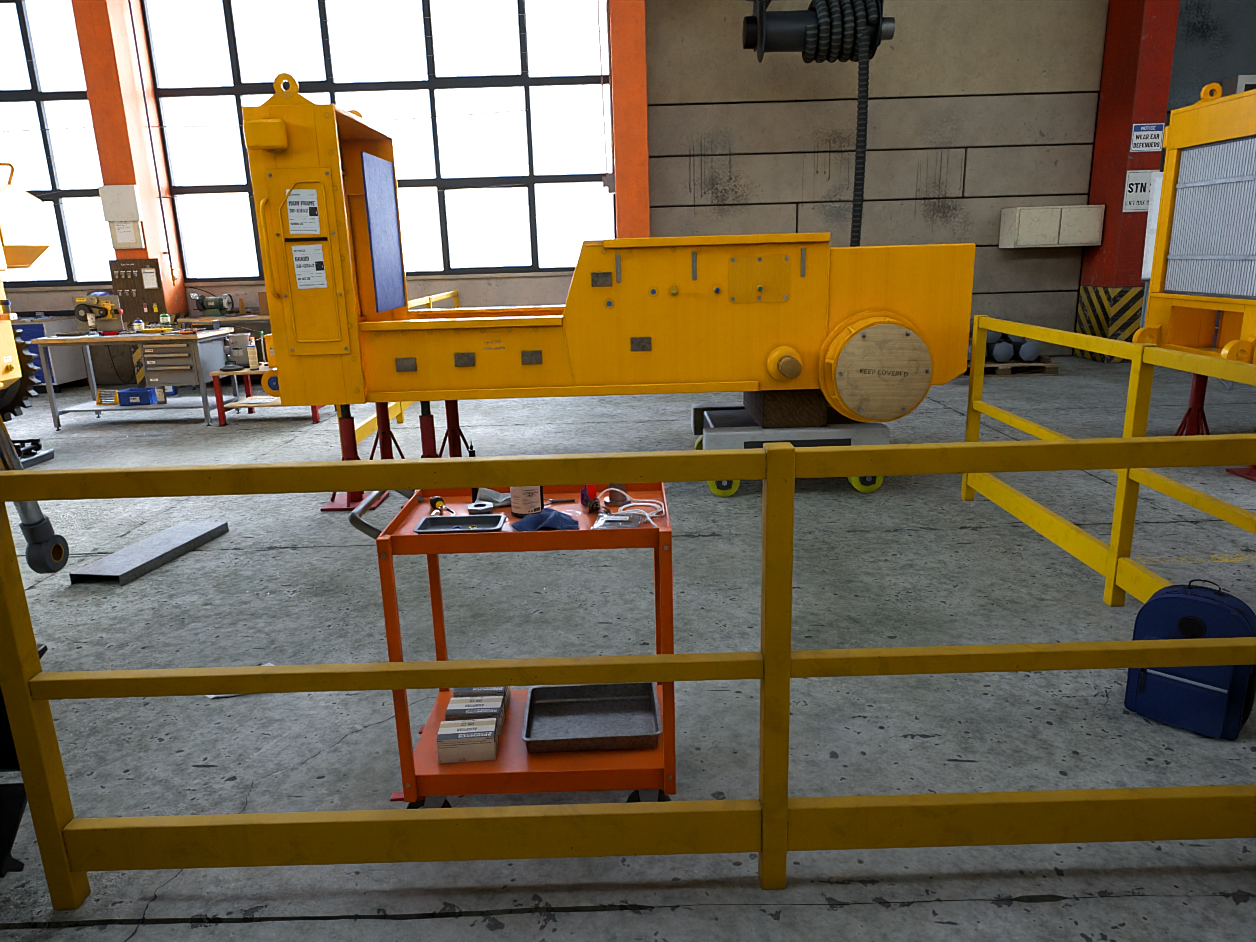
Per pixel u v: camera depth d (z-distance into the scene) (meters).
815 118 10.672
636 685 2.561
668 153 10.766
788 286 5.023
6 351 6.110
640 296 5.035
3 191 6.156
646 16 10.367
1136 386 3.405
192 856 2.068
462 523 2.197
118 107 9.870
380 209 5.611
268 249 4.826
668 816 2.048
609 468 1.831
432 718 2.493
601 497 2.435
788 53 10.480
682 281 5.014
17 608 1.922
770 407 5.338
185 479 1.832
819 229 11.008
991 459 1.831
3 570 1.883
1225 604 2.619
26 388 6.627
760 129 10.701
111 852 2.064
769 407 5.338
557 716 2.476
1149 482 3.352
